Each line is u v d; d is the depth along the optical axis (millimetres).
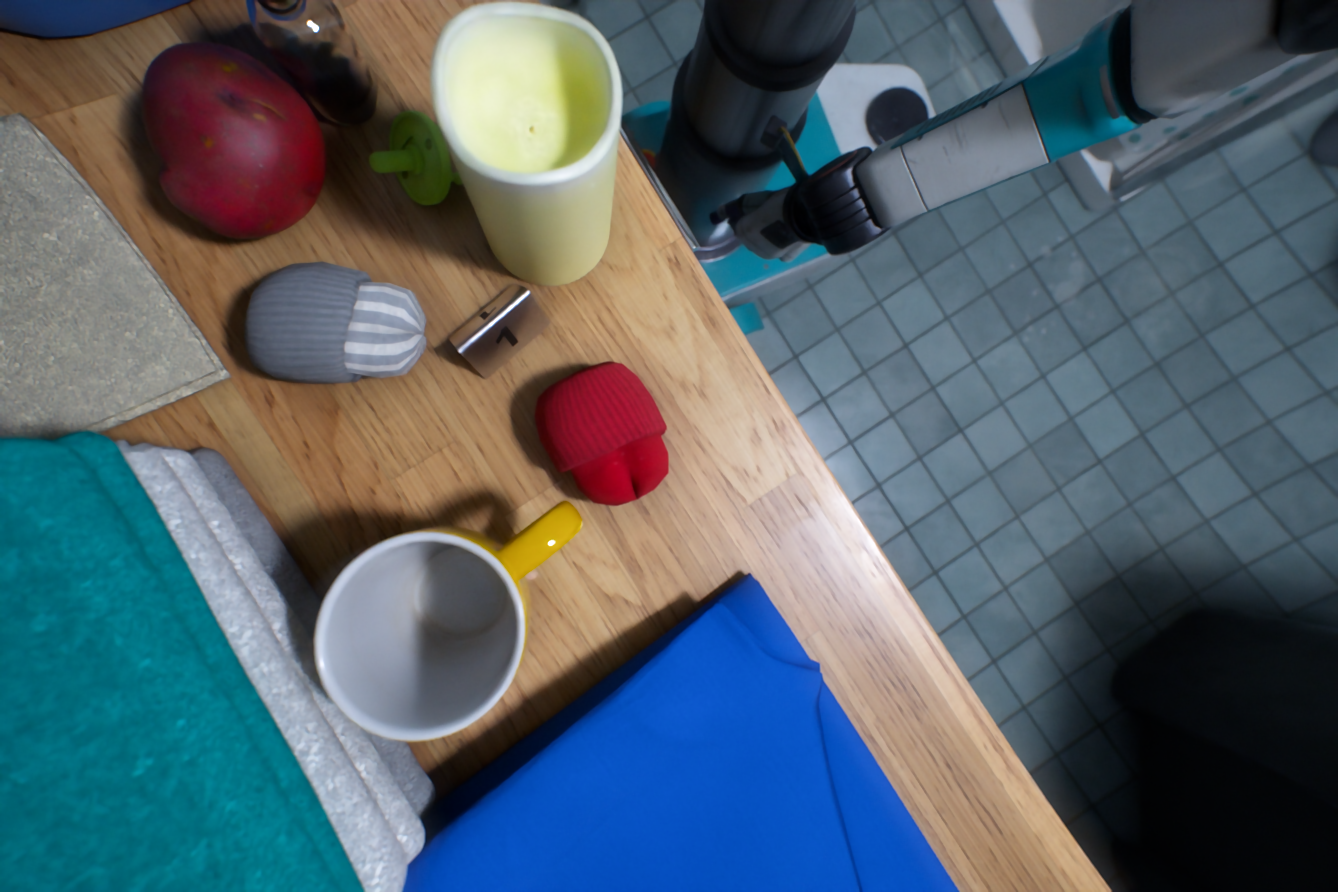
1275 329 1465
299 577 387
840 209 620
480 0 431
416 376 416
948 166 549
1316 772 1083
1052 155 506
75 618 254
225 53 360
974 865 437
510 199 294
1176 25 435
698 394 433
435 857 352
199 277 407
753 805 406
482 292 423
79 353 391
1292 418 1460
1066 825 1379
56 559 255
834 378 1376
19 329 390
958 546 1385
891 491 1377
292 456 407
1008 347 1414
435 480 415
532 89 312
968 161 539
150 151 408
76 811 253
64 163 399
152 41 412
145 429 401
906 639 439
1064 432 1417
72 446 282
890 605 439
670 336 433
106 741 254
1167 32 438
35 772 252
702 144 827
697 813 403
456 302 421
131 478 291
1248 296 1464
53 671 253
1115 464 1424
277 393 408
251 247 411
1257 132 1478
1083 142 492
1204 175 1467
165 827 255
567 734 367
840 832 414
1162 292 1450
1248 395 1455
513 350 418
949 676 441
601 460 382
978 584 1385
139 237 405
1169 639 1373
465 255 423
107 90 408
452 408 418
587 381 380
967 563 1385
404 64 424
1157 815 1348
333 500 409
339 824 305
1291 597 1441
